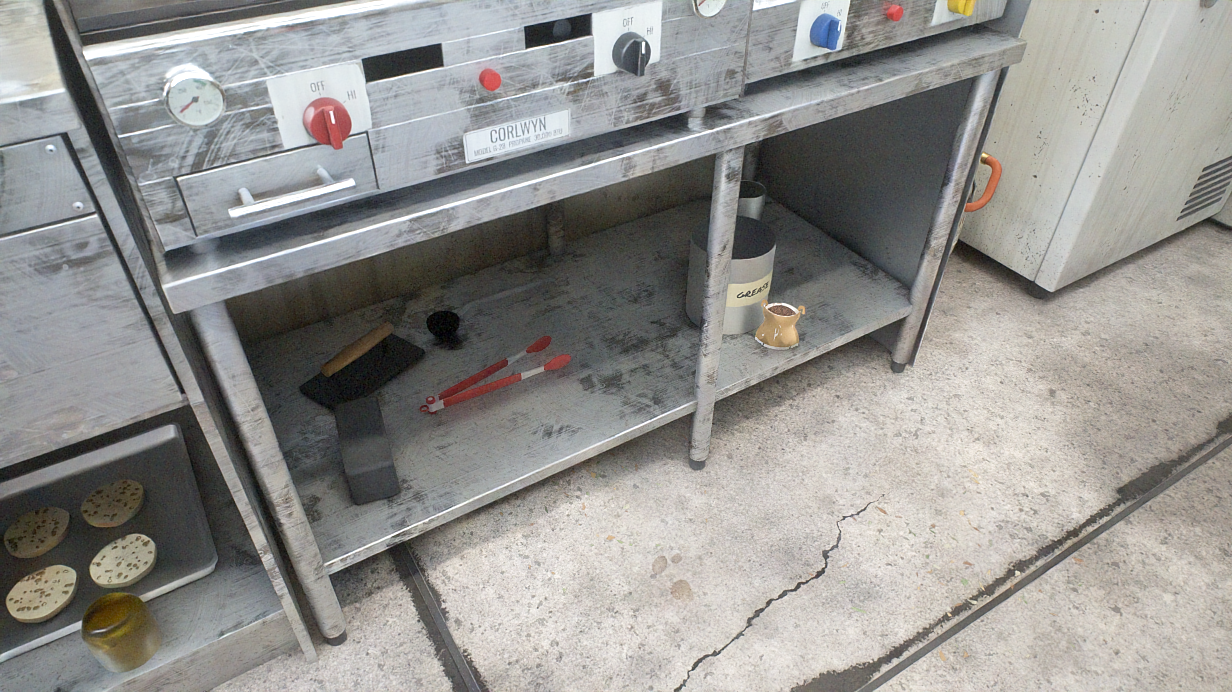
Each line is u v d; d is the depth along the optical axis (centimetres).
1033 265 186.1
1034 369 174.1
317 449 132.1
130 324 78.4
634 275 169.6
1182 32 150.4
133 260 76.2
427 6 76.6
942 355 177.7
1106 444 157.3
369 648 124.9
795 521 143.3
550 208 168.3
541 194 95.2
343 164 80.8
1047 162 174.8
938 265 155.7
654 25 90.8
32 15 77.3
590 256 175.1
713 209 117.1
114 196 72.3
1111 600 131.1
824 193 179.9
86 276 73.8
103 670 107.4
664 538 140.6
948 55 123.3
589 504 146.3
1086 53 160.2
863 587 133.1
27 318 73.2
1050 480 150.4
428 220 89.1
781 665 122.7
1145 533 141.2
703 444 147.3
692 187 193.4
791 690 119.7
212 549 118.4
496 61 83.4
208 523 125.7
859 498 147.3
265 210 74.7
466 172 95.2
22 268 70.7
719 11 93.2
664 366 147.6
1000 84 134.9
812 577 134.5
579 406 139.7
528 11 82.2
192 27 75.1
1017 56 128.8
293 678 121.2
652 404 140.0
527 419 137.3
